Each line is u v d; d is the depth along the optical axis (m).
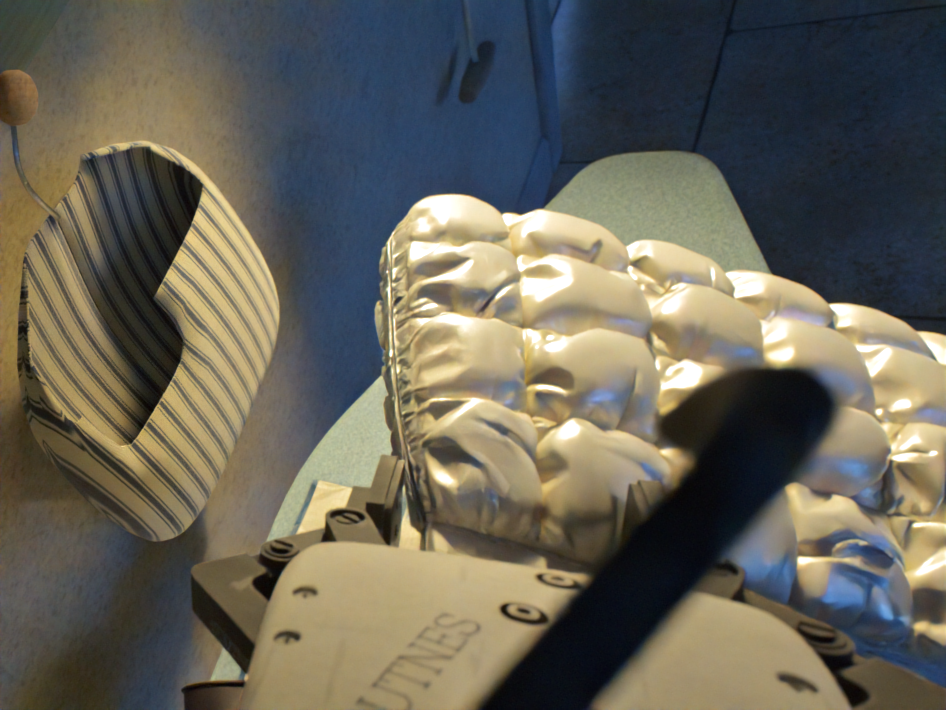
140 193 0.594
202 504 0.633
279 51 0.812
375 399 0.676
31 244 0.492
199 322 0.572
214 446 0.614
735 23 1.653
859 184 1.366
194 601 0.216
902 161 1.349
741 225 0.592
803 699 0.131
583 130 1.714
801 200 1.403
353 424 0.675
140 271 0.635
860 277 1.293
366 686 0.141
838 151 1.412
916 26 1.453
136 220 0.606
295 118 0.858
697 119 1.587
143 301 0.649
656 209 0.631
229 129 0.766
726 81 1.597
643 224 0.630
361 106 0.976
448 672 0.141
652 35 1.747
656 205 0.633
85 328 0.591
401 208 1.125
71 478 0.555
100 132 0.629
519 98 1.471
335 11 0.888
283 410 0.948
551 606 0.158
